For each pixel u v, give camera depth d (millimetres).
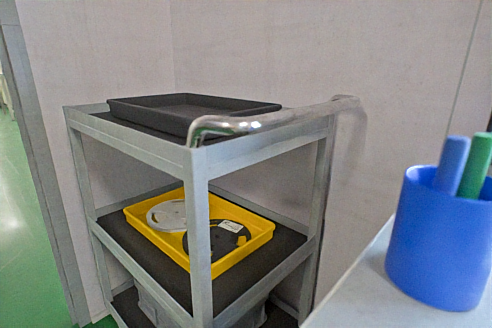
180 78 1029
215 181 1033
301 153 739
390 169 591
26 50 716
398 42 524
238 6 765
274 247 704
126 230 771
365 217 656
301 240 732
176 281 591
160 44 983
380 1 528
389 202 609
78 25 789
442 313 218
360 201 656
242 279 598
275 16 693
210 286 439
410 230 223
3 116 5021
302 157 740
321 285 800
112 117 698
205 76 930
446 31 471
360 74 586
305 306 796
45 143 796
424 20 488
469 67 462
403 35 516
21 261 1353
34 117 762
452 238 200
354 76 596
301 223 797
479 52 449
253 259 660
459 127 491
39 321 1039
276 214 816
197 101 820
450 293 213
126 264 651
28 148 798
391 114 563
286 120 362
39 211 1811
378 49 551
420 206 212
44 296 1151
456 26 461
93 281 1010
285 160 782
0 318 1050
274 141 476
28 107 747
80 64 816
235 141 404
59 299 1137
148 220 784
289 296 905
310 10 627
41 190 847
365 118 602
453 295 213
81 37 801
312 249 715
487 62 445
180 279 597
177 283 586
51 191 837
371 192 632
